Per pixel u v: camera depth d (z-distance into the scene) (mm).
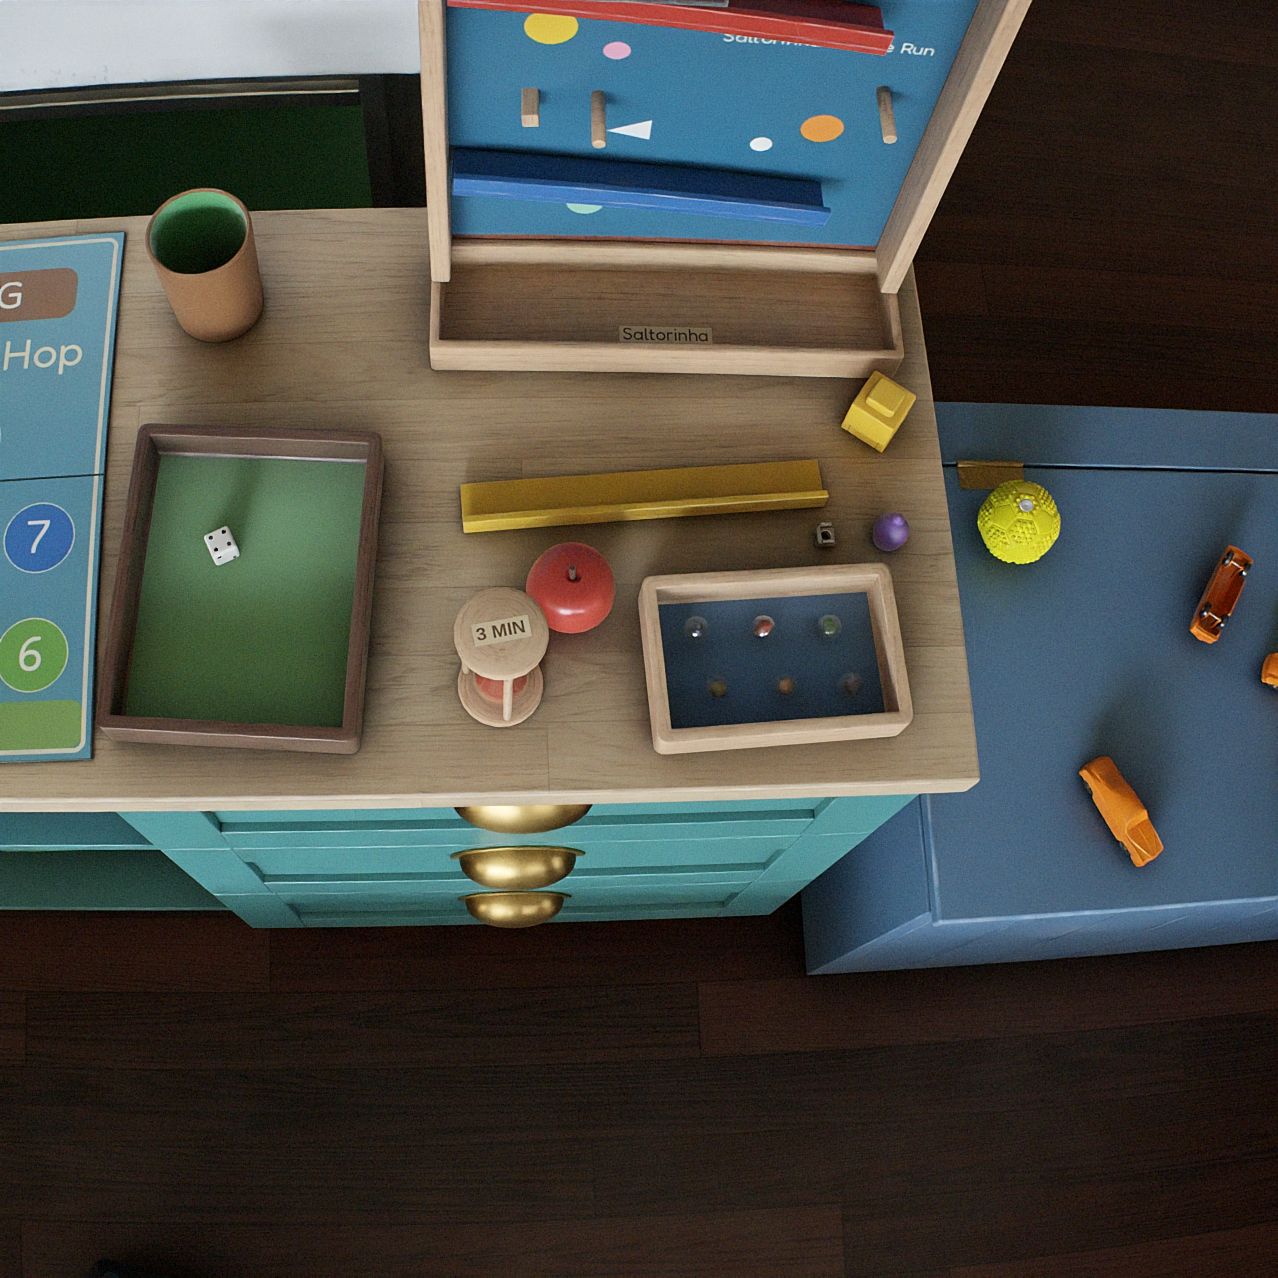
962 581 1217
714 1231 1507
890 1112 1562
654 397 930
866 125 819
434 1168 1503
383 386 916
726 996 1587
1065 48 2057
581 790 848
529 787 846
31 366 898
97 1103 1489
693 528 904
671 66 767
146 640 844
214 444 872
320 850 1089
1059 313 1901
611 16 684
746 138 830
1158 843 1137
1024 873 1143
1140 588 1230
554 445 914
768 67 769
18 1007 1511
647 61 763
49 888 1460
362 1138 1506
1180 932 1463
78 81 1008
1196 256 1957
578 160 842
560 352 906
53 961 1531
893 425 903
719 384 937
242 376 910
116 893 1466
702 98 794
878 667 879
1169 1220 1546
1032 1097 1579
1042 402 1854
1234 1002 1631
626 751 857
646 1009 1576
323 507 880
